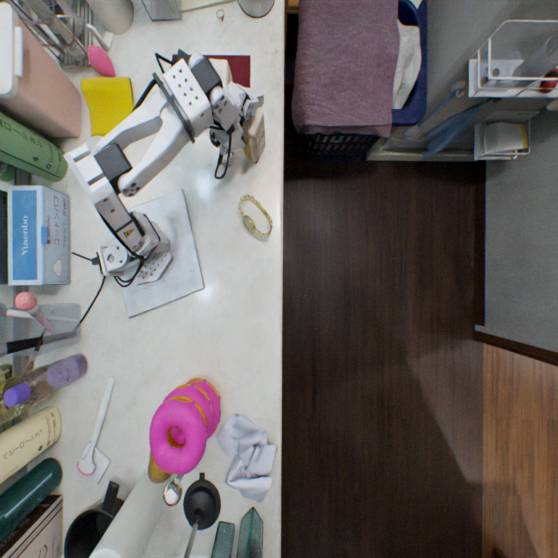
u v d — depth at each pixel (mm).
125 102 482
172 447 385
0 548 395
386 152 1207
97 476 488
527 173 1013
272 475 493
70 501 493
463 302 1268
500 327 1128
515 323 1059
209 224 493
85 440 493
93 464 483
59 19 448
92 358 493
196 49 493
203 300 493
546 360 936
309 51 812
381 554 1268
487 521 1268
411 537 1268
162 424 379
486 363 1268
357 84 811
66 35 437
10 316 406
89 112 480
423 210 1268
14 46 352
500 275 1129
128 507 403
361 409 1268
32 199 431
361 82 807
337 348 1268
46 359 493
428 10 862
